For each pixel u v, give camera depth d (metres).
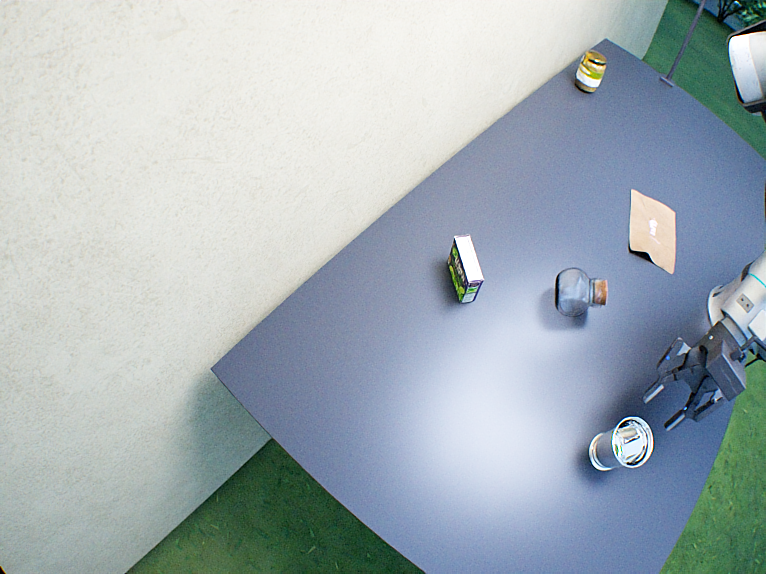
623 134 0.991
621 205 0.857
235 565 1.110
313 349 0.666
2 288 0.297
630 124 1.021
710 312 0.723
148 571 1.046
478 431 0.613
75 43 0.234
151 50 0.304
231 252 0.606
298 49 0.449
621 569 0.491
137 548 0.986
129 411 0.611
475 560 0.514
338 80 0.543
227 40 0.365
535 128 0.960
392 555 1.171
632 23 1.764
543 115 0.991
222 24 0.346
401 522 0.542
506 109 1.117
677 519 0.525
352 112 0.618
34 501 0.475
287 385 0.635
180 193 0.455
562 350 0.683
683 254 0.803
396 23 0.544
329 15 0.444
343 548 1.175
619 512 0.542
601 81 1.122
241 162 0.507
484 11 0.687
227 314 0.698
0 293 0.297
